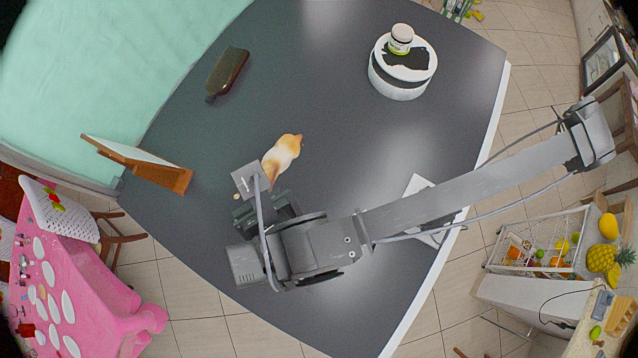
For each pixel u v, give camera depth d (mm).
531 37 1948
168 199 784
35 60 310
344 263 275
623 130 1369
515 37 1939
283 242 308
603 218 679
